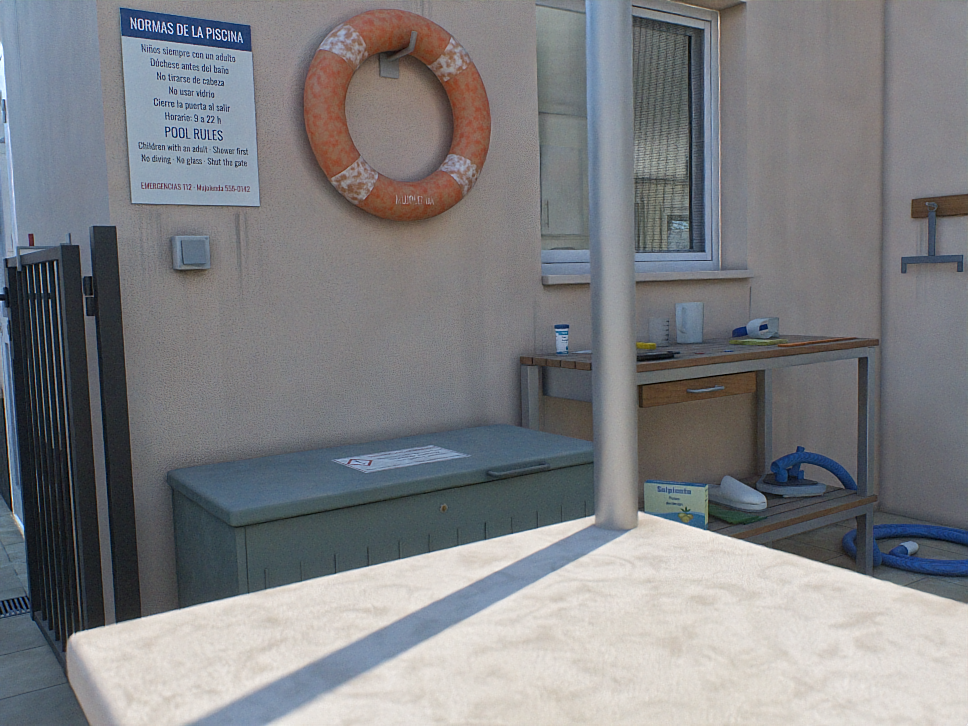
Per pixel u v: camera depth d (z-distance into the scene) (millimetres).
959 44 3572
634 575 632
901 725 414
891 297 3892
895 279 3870
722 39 3433
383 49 2406
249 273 2322
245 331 2325
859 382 3089
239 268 2307
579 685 464
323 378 2456
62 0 2414
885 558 3255
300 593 615
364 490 1964
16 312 2718
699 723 422
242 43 2270
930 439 3793
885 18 3821
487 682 471
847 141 3723
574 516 2336
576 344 2959
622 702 444
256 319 2340
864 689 451
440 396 2673
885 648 499
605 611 566
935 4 3639
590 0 714
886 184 3872
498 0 2707
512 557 680
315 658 507
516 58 2757
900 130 3802
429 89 2591
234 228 2293
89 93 2214
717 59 3449
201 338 2262
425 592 609
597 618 554
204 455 2284
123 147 2131
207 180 2241
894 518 3883
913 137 3757
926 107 3702
